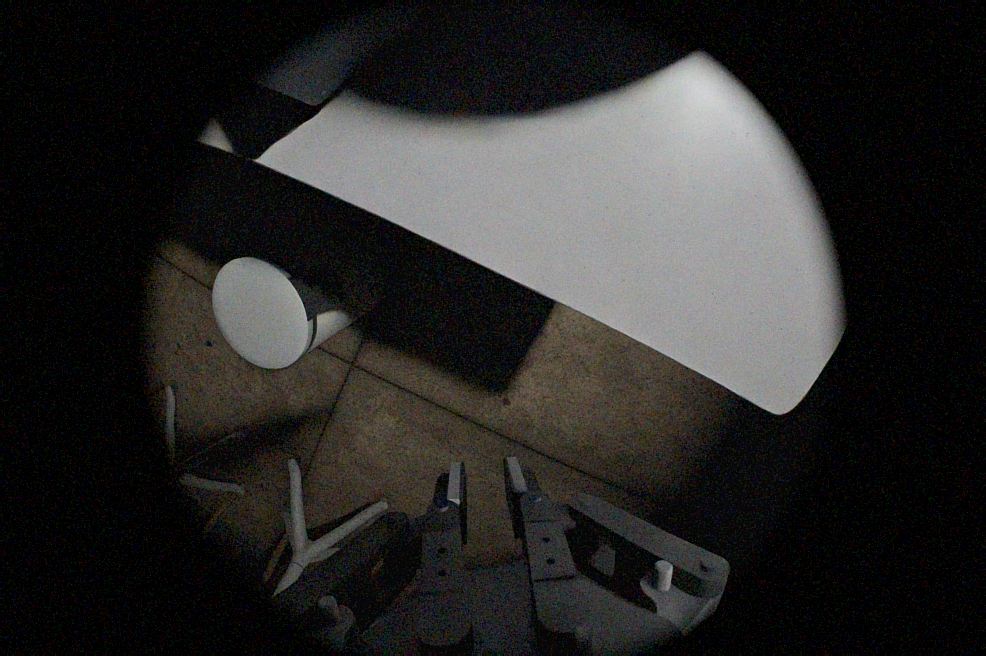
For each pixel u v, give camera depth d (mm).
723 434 1140
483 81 195
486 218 230
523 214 226
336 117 210
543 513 109
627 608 66
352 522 1322
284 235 993
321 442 1333
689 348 254
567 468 1261
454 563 80
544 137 206
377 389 1193
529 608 70
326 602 70
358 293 846
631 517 101
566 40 180
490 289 1005
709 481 1236
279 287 599
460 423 1220
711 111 186
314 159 222
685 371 1053
